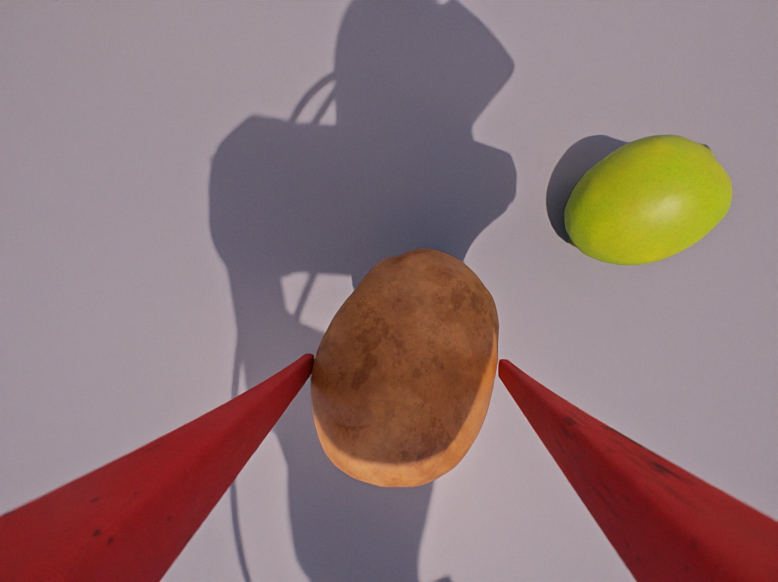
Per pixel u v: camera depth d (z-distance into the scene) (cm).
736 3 18.7
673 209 13.1
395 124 19.5
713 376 19.6
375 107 19.5
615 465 5.0
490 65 19.2
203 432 5.8
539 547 20.3
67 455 20.8
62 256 20.3
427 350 9.4
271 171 19.8
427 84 19.3
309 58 19.4
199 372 20.4
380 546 20.5
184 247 20.1
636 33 18.9
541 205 19.4
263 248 20.0
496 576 20.4
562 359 19.8
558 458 6.7
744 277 19.3
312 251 19.9
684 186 12.7
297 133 19.6
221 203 19.9
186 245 20.1
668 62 18.9
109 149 19.9
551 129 19.3
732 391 19.6
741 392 19.6
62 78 19.8
